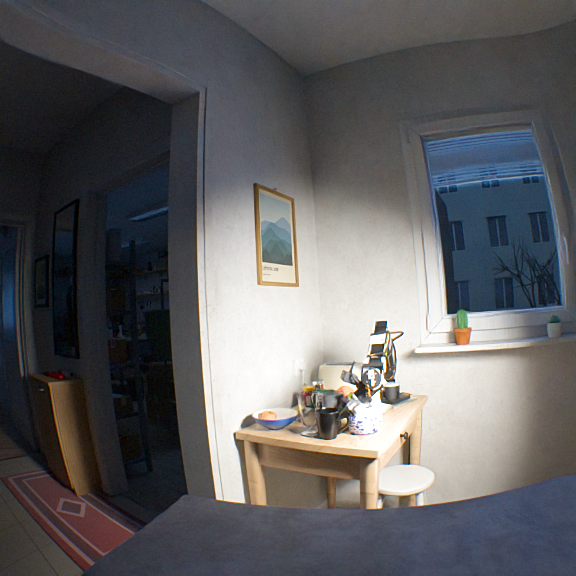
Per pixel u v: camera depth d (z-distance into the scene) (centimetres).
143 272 843.0
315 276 213.2
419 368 184.5
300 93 219.6
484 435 163.2
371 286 200.0
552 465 138.8
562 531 41.8
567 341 132.2
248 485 147.0
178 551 52.2
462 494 164.9
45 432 206.5
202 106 141.9
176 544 54.7
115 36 100.0
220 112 152.6
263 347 166.2
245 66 170.7
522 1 125.6
